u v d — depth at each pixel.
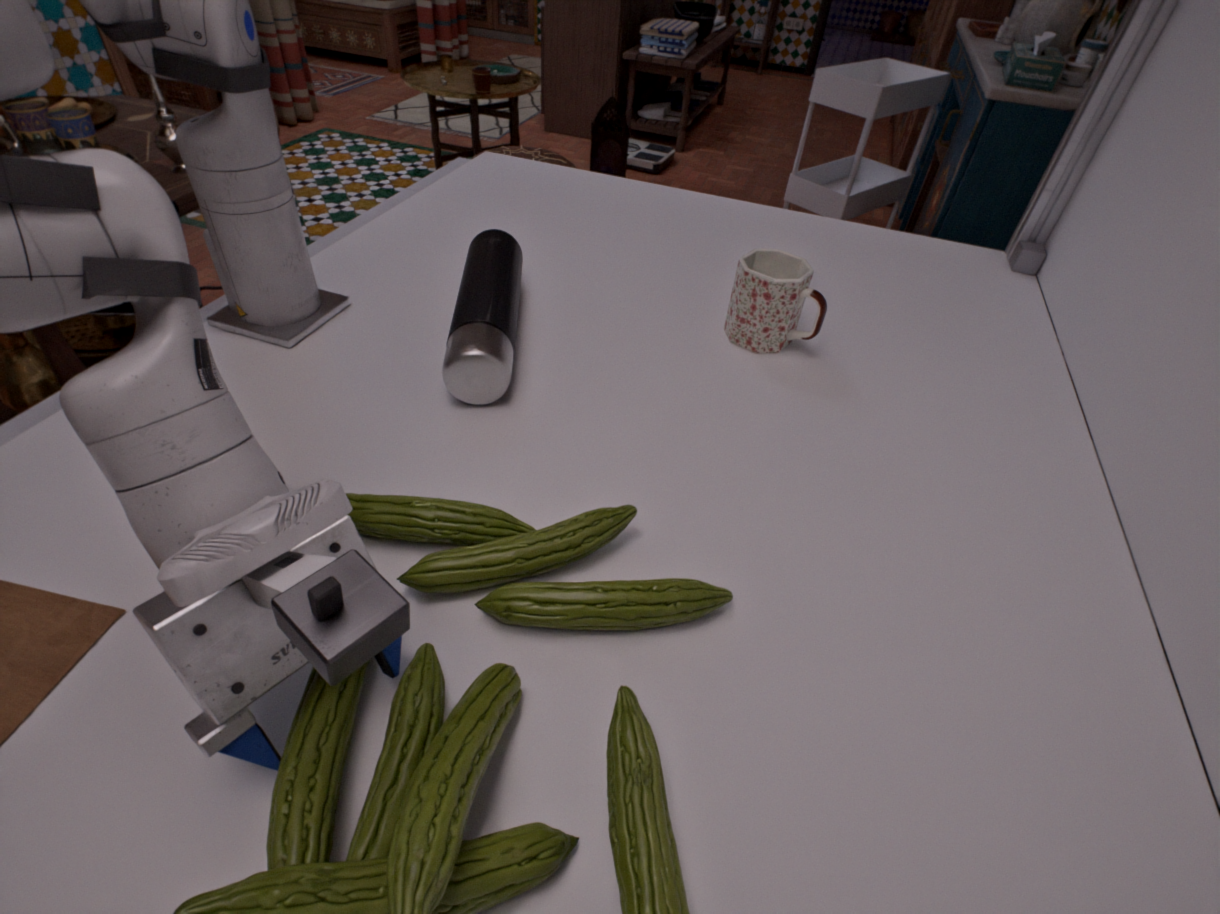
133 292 0.301
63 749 0.399
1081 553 0.579
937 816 0.405
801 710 0.451
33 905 0.341
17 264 0.273
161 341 0.314
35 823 0.369
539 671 0.459
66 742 0.402
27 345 1.180
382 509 0.513
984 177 1.839
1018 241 1.019
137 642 0.454
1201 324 0.578
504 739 0.422
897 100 1.902
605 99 3.547
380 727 0.422
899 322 0.869
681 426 0.673
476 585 0.492
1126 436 0.643
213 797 0.385
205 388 0.328
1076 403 0.755
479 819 0.386
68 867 0.354
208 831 0.371
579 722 0.434
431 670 0.425
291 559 0.328
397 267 0.887
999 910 0.369
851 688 0.466
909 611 0.519
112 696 0.425
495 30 5.538
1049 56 1.695
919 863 0.384
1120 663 0.497
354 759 0.406
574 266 0.925
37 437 0.597
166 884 0.352
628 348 0.776
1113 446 0.661
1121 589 0.551
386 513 0.514
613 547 0.547
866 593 0.530
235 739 0.361
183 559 0.290
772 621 0.503
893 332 0.848
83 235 0.287
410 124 3.679
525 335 0.782
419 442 0.628
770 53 5.350
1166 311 0.637
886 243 1.062
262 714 0.423
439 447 0.624
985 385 0.770
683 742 0.428
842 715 0.450
